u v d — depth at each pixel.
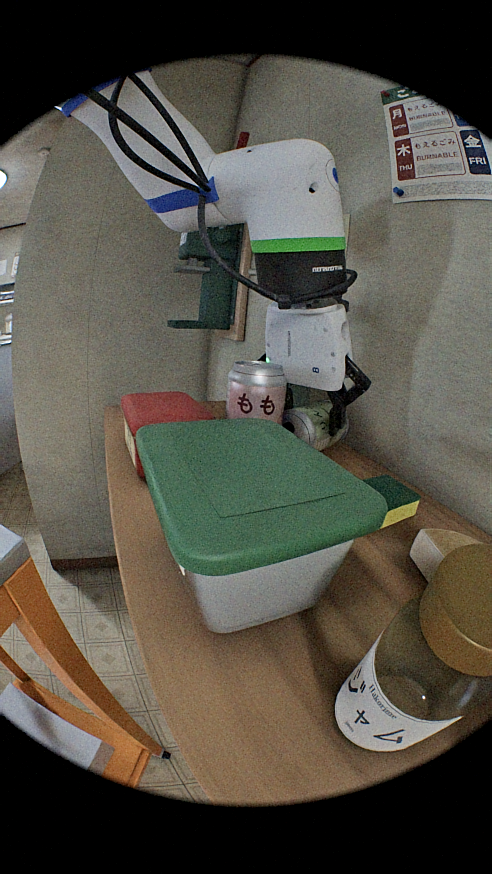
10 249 2.589
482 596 0.069
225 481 0.170
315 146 0.206
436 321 0.322
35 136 0.810
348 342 0.352
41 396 0.878
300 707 0.115
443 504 0.331
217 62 0.516
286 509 0.151
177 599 0.190
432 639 0.068
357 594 0.204
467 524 0.286
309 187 0.230
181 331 1.013
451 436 0.321
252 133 0.660
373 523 0.151
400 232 0.337
